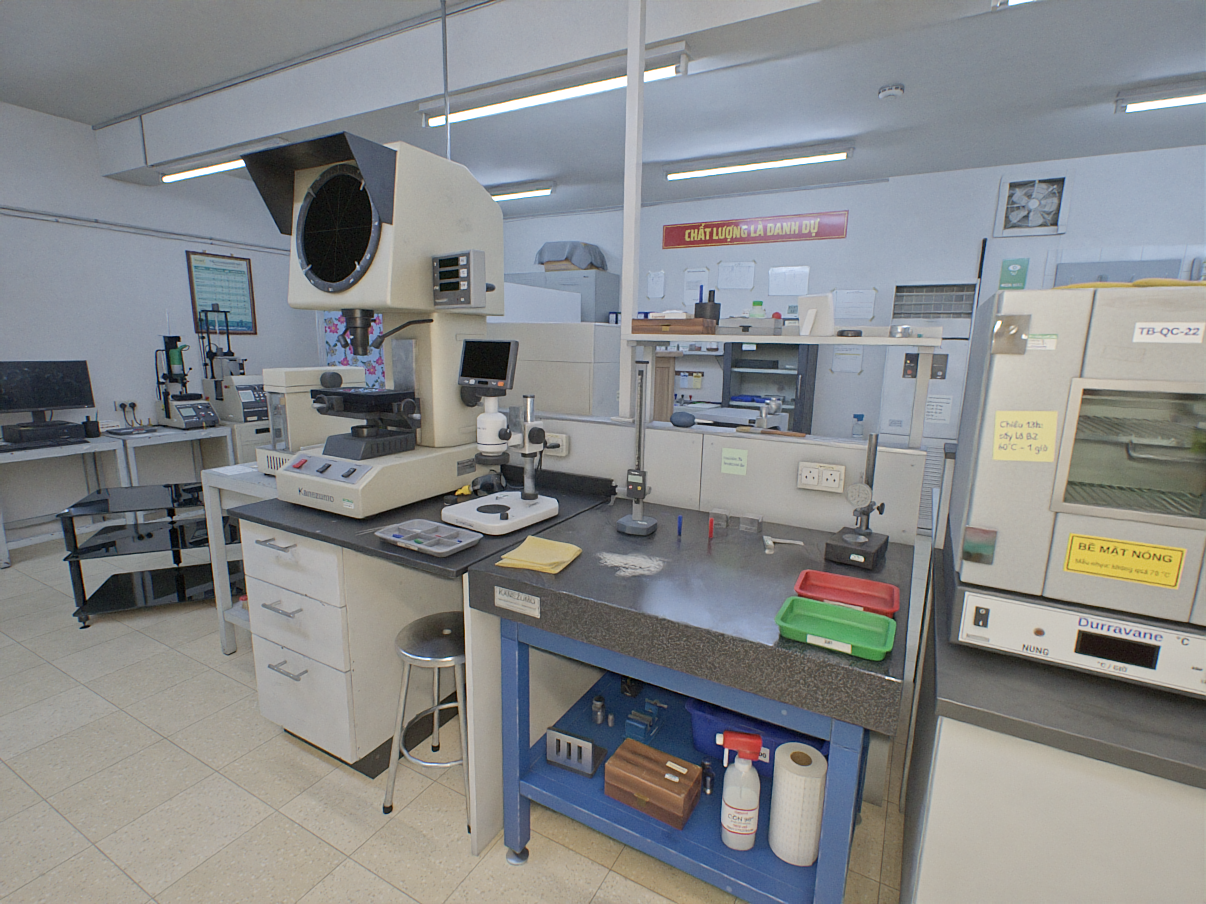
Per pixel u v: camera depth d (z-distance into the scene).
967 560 0.936
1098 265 3.668
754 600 1.171
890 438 4.101
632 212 1.779
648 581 1.253
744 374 4.847
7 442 3.463
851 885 1.433
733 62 2.084
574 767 1.440
